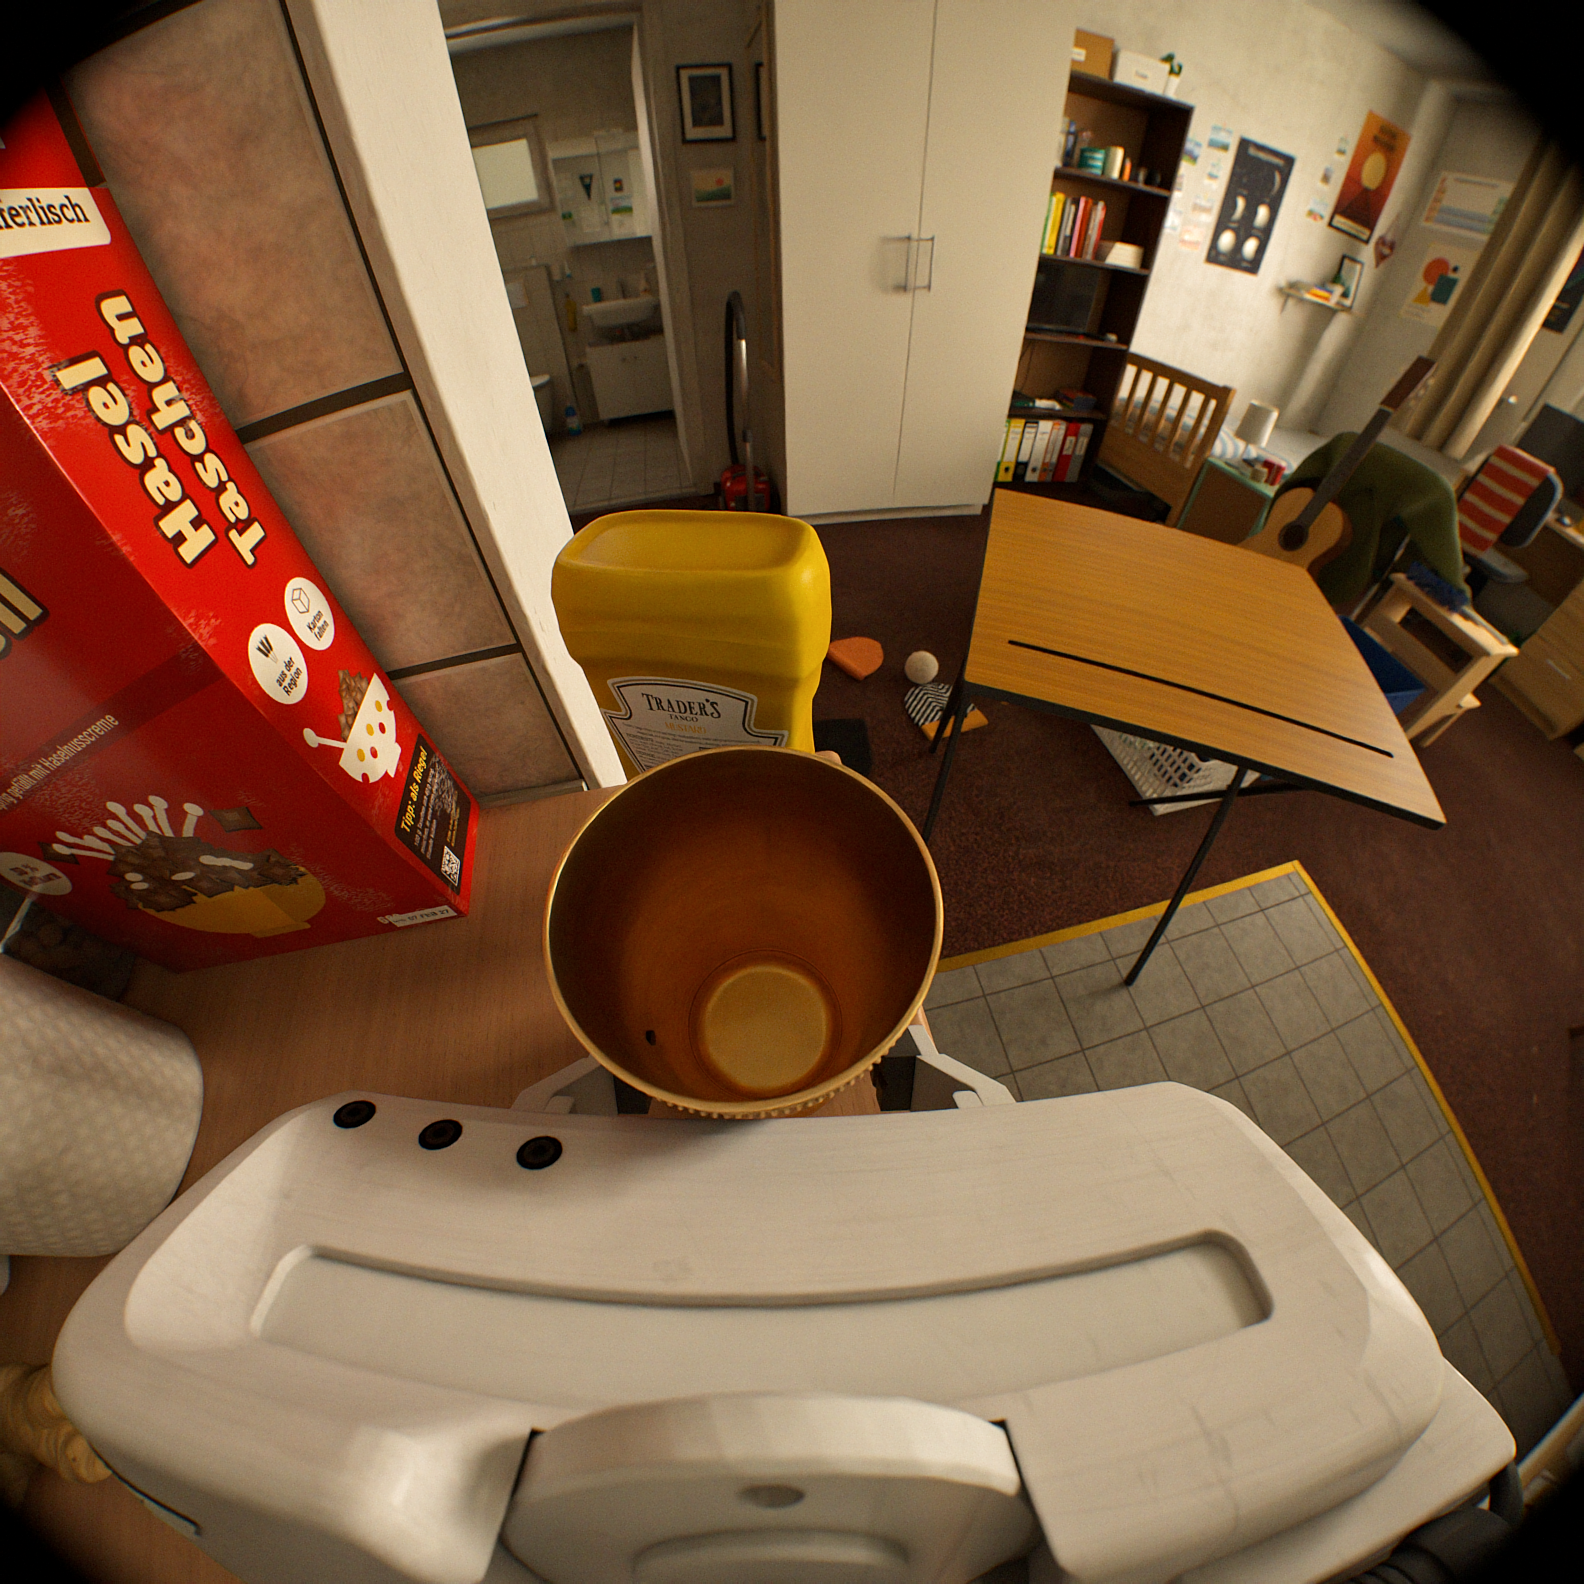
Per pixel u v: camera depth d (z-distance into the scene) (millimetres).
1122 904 1165
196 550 98
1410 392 971
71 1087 115
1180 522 2075
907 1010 85
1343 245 1668
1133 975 1026
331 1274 56
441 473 142
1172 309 2028
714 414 2292
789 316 1589
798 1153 86
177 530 92
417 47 86
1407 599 1299
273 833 153
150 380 79
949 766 992
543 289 2817
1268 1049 934
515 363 191
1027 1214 71
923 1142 88
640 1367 51
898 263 1480
